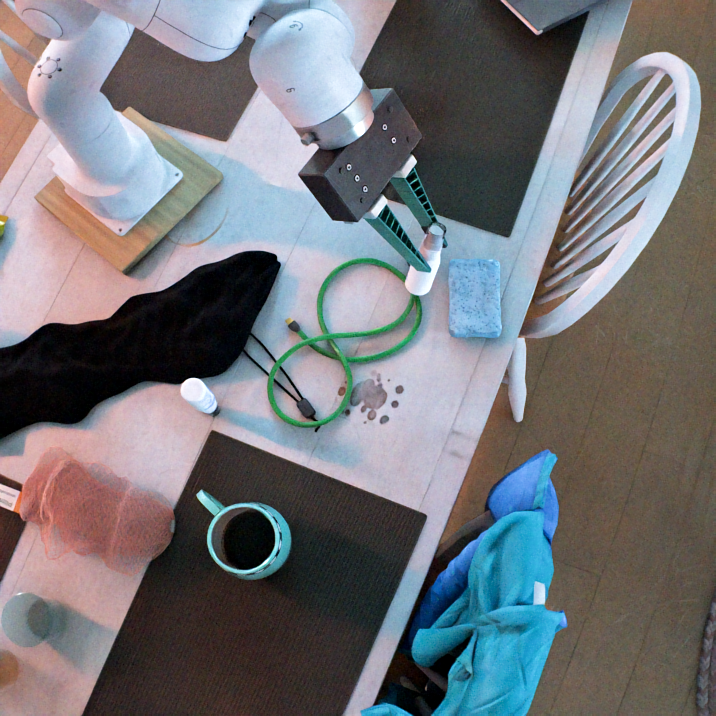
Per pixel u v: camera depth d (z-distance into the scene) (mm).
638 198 1030
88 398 1010
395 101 733
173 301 1007
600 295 1011
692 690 1566
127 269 1060
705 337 1782
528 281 1041
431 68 1140
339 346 1028
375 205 749
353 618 930
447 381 1008
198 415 1011
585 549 1664
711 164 1908
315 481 978
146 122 1118
